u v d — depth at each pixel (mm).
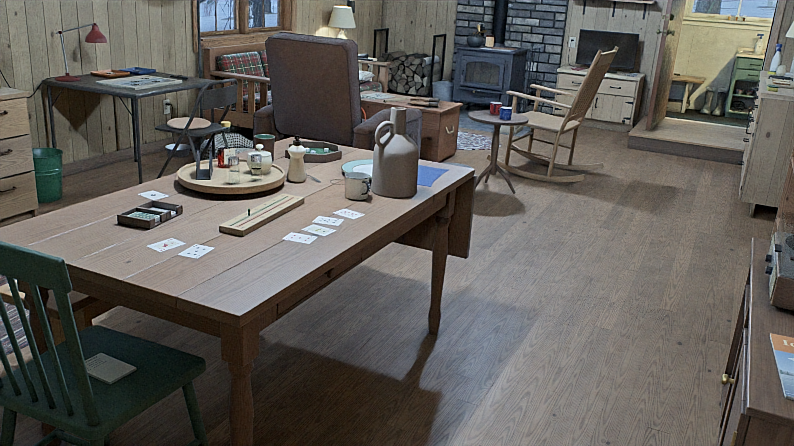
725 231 4804
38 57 4751
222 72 6115
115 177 5160
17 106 3987
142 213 2223
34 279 1538
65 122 5042
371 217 2371
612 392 2840
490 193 5320
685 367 3059
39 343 2175
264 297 1763
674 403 2790
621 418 2674
